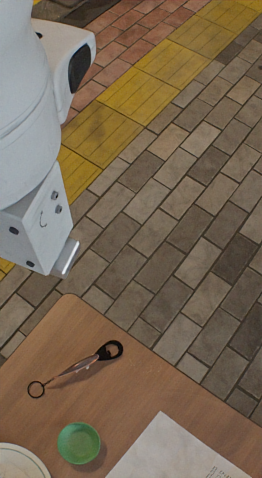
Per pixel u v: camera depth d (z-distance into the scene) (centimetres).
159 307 163.1
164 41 227.5
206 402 77.0
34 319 161.6
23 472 71.3
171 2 244.3
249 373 151.9
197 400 77.2
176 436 74.3
